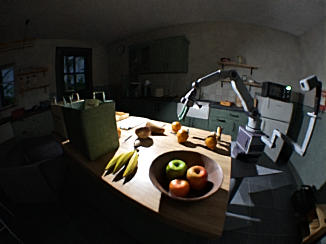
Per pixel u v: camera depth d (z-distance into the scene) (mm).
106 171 436
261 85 1728
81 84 12716
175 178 362
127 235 799
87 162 476
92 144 472
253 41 1501
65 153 810
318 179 561
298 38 877
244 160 731
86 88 3010
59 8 788
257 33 1385
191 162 446
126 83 2737
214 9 1293
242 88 628
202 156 431
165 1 1243
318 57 526
